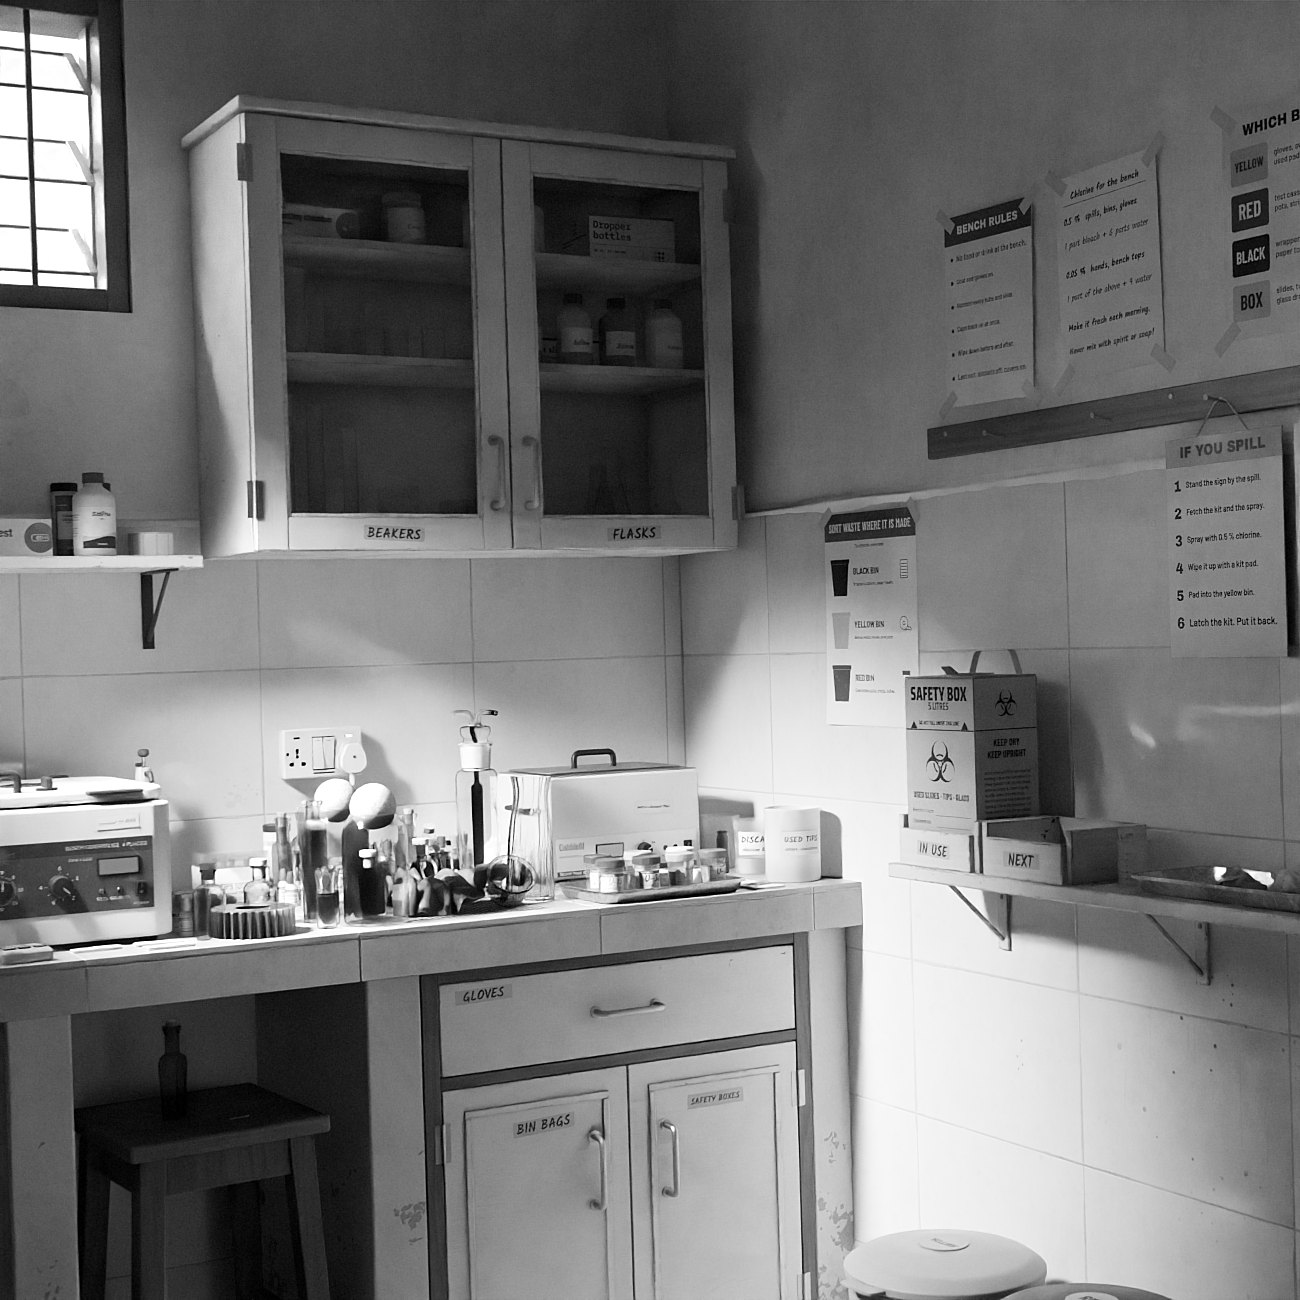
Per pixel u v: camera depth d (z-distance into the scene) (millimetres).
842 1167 3533
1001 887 2904
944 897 3298
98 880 2966
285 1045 3437
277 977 2992
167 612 3506
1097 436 2966
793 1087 3484
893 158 3372
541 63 3870
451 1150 3178
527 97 3856
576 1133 3284
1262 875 2671
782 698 3694
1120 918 2941
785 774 3693
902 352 3370
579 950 3233
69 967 2847
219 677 3550
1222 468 2724
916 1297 2839
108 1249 3449
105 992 2871
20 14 3450
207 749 3538
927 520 3307
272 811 3594
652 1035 3353
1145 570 2876
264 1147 3067
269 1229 3539
